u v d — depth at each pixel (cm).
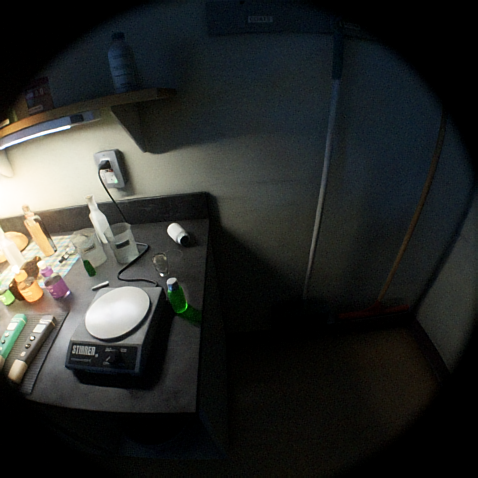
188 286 56.5
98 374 39.0
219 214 87.2
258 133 70.7
